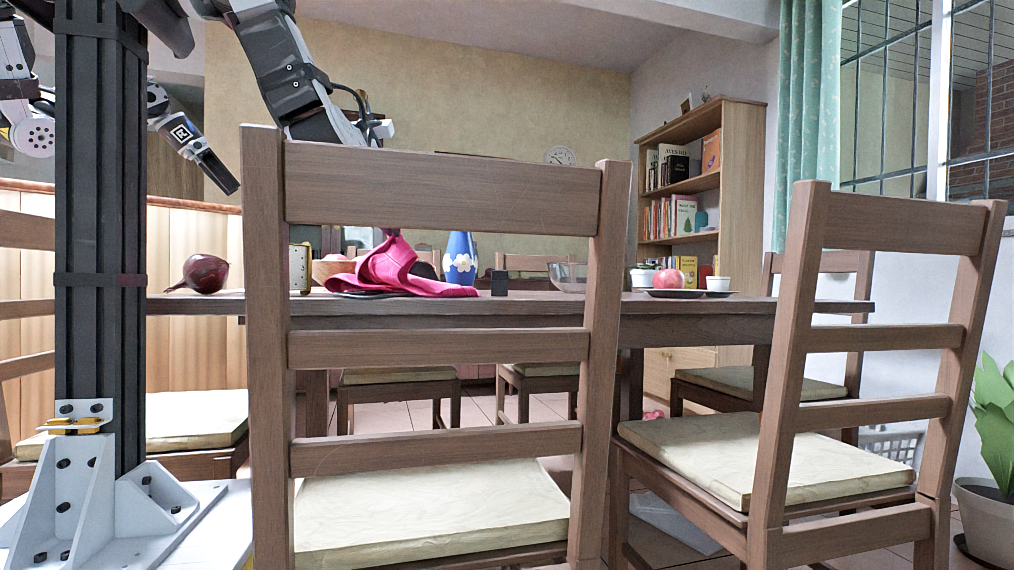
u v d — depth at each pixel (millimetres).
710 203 2848
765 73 2464
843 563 1272
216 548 521
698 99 2976
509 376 1877
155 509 528
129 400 544
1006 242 1514
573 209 504
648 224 3071
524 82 3499
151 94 791
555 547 602
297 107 536
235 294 836
